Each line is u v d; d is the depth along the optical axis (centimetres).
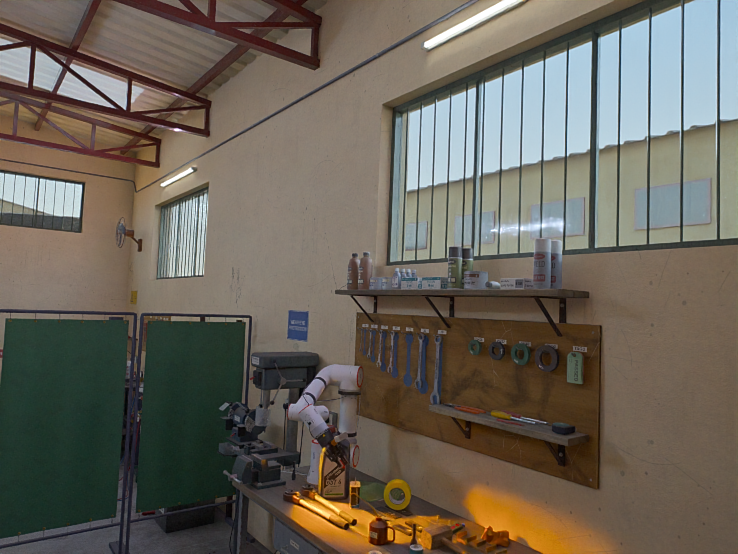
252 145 479.5
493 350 243.2
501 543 222.9
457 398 261.9
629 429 196.5
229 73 520.4
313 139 393.9
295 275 401.6
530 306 234.2
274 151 443.6
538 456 223.8
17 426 346.7
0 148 716.0
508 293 217.0
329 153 374.9
